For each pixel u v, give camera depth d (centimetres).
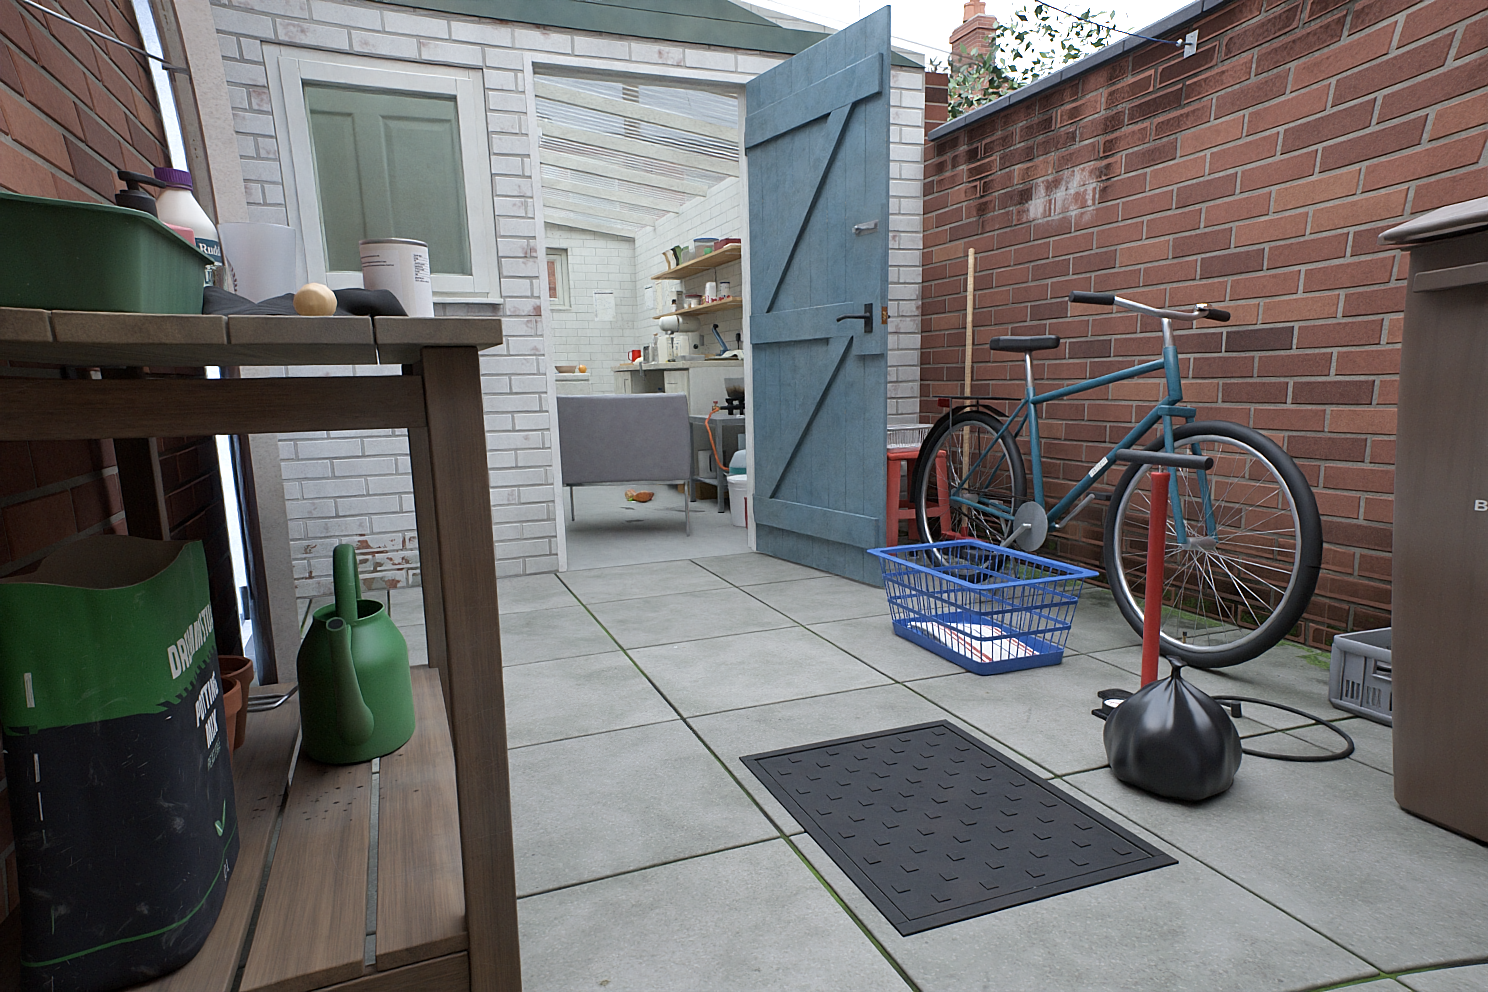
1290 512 260.7
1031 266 352.4
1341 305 243.3
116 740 77.4
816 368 355.9
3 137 130.2
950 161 395.4
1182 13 279.2
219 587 223.1
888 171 310.3
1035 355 353.9
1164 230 292.5
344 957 83.1
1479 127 218.9
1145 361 303.8
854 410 338.3
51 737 76.0
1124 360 312.3
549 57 349.7
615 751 198.1
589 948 131.3
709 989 121.9
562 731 210.3
